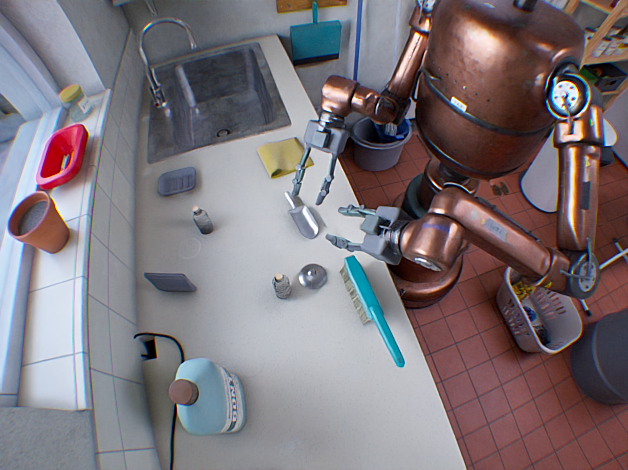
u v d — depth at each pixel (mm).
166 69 1342
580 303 1690
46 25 646
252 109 1523
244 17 1340
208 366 538
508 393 1474
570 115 552
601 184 2162
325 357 741
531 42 543
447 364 1570
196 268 854
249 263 860
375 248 598
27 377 456
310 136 801
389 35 1627
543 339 1510
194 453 630
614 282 1745
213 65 1421
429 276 1508
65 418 400
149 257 871
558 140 590
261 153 1031
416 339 756
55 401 439
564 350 1559
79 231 606
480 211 522
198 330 772
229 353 746
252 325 779
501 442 1353
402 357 667
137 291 821
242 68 1484
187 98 1498
